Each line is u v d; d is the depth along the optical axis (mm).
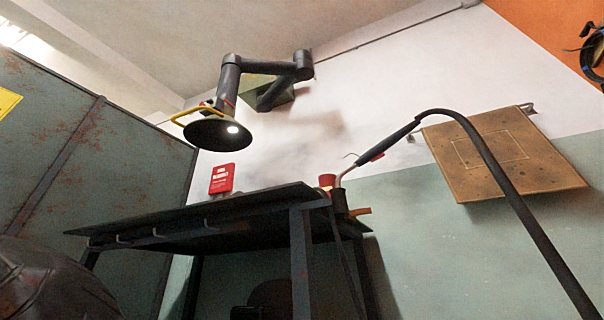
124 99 2894
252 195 695
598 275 808
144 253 1504
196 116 2594
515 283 880
